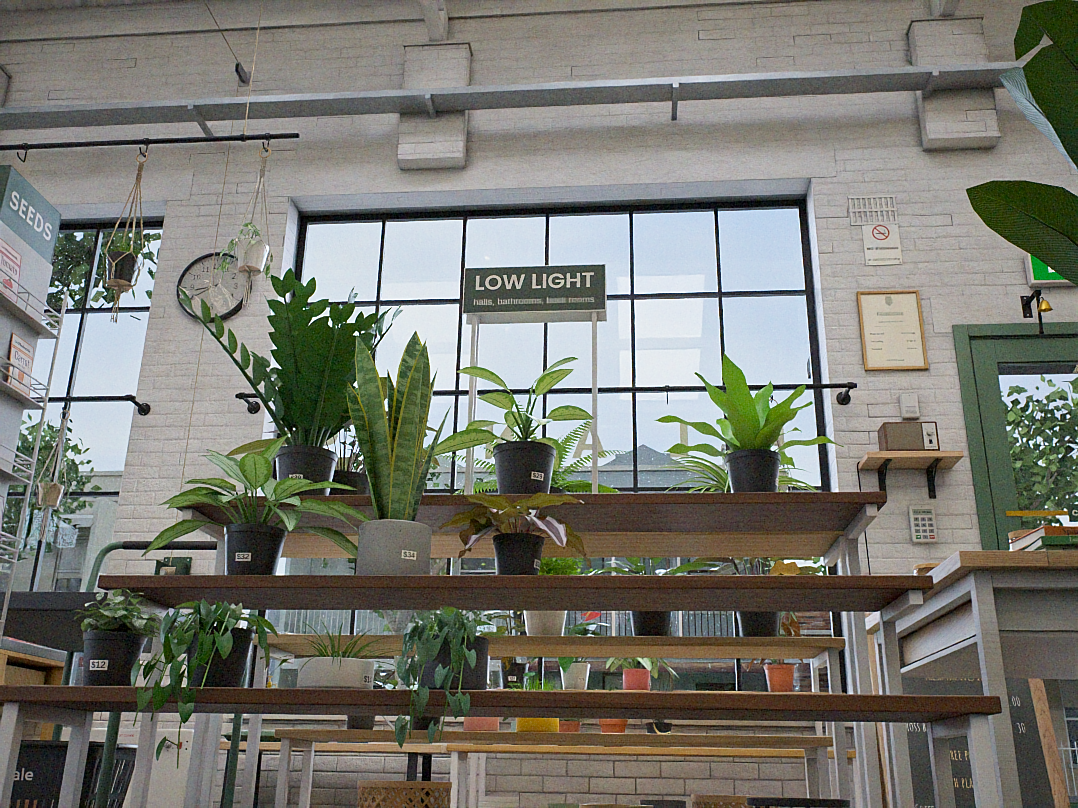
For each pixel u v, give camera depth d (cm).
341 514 196.6
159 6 619.0
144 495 512.4
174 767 436.2
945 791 161.5
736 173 543.7
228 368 532.4
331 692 154.1
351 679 160.6
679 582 180.7
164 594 196.2
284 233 557.6
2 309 210.4
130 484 515.1
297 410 232.2
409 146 556.3
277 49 601.8
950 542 467.3
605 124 562.4
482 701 151.5
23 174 587.7
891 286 513.4
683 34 578.3
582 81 539.9
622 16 586.5
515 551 191.9
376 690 153.6
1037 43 206.2
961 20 551.0
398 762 456.7
